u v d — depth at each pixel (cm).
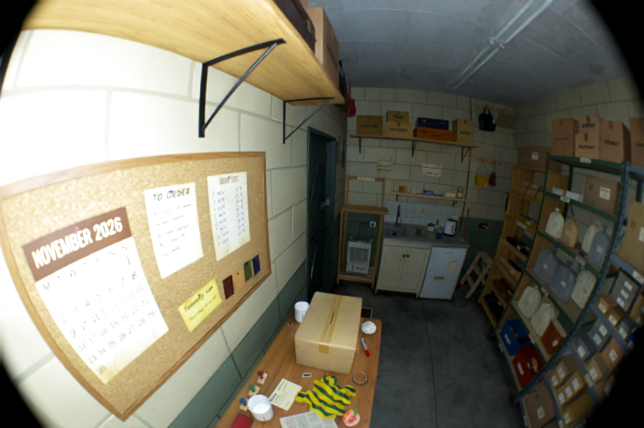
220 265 60.2
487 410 76.2
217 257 58.6
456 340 170.0
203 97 46.0
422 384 128.1
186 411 37.8
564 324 73.0
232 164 62.2
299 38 36.8
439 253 229.8
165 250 40.0
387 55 153.7
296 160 116.9
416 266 245.5
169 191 40.4
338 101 91.9
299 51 42.3
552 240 96.6
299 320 115.7
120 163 27.1
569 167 95.8
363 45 141.0
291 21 34.6
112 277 26.2
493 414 69.0
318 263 227.0
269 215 92.8
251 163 72.4
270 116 83.4
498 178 226.4
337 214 259.4
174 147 41.4
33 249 10.1
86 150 20.5
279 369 84.0
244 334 76.0
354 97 265.7
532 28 41.8
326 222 234.0
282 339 104.6
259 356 88.4
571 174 93.3
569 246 77.3
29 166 9.2
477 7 54.7
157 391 30.8
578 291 62.5
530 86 111.7
